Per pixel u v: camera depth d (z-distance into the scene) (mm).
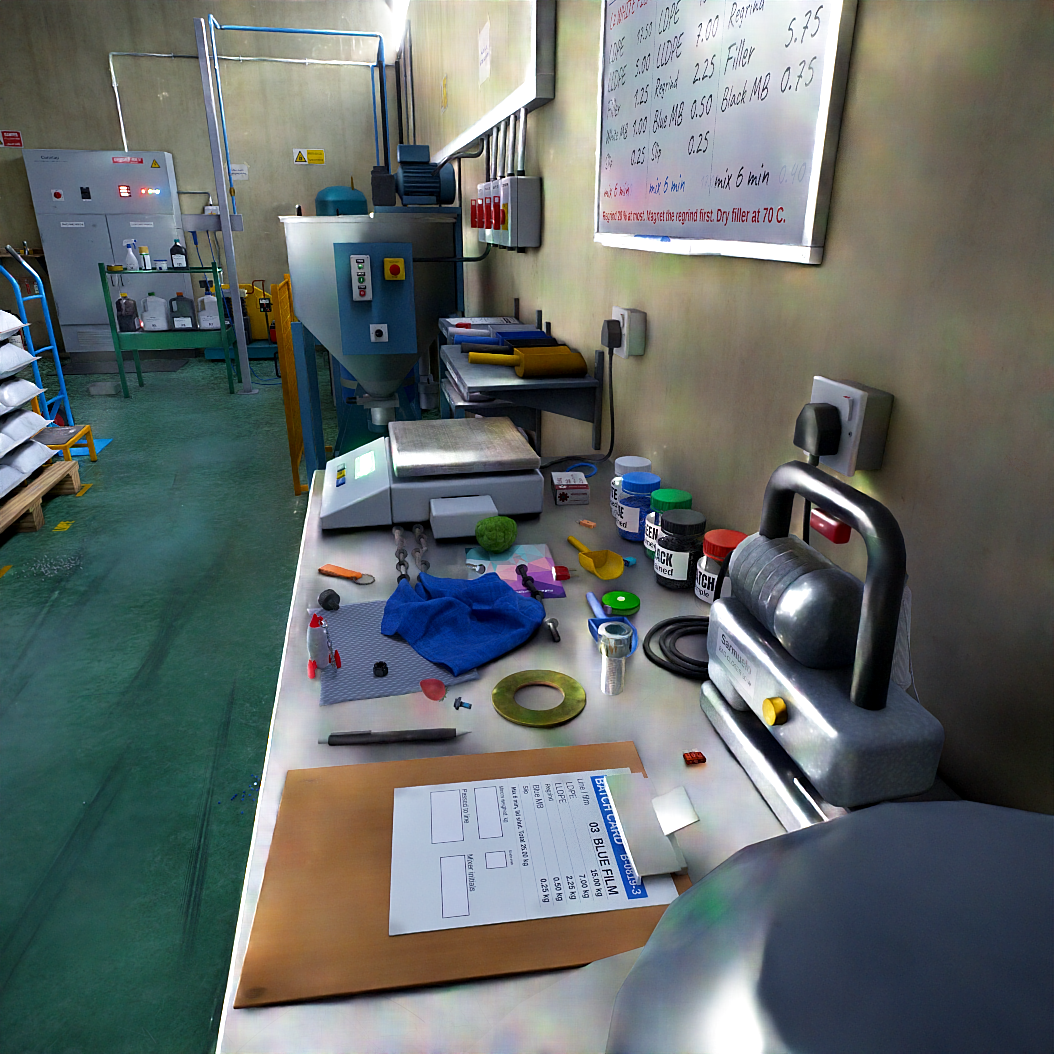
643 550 1156
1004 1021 113
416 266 2878
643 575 1075
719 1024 120
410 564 1106
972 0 617
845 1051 109
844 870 139
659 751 720
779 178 894
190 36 7047
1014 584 619
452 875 578
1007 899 134
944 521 690
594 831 620
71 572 3099
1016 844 145
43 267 7402
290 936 529
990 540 640
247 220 7692
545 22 1823
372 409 3307
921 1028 112
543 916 544
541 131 2043
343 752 717
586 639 911
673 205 1198
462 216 3695
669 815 617
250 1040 466
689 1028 125
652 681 829
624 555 1138
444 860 591
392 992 495
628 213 1399
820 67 801
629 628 787
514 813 638
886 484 765
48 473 3839
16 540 3410
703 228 1100
